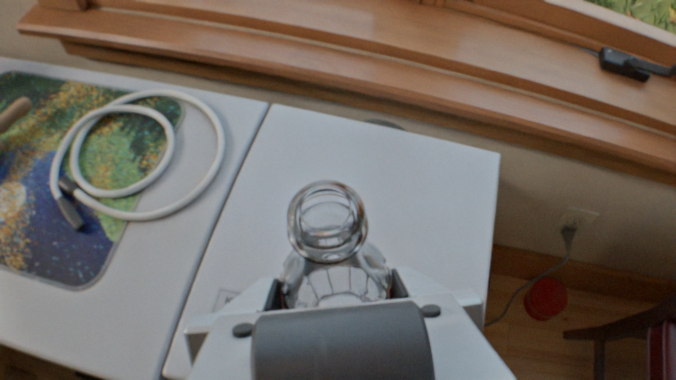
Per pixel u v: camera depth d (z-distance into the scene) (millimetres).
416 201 430
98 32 477
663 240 940
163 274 334
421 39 575
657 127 639
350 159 433
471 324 114
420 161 453
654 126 638
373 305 94
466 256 416
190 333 115
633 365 1127
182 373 304
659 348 692
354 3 579
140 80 412
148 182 359
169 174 375
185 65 579
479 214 442
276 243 374
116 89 398
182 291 333
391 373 82
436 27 595
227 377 83
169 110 404
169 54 507
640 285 1123
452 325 113
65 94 378
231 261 356
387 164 441
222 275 348
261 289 156
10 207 312
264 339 78
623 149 609
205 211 369
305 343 80
